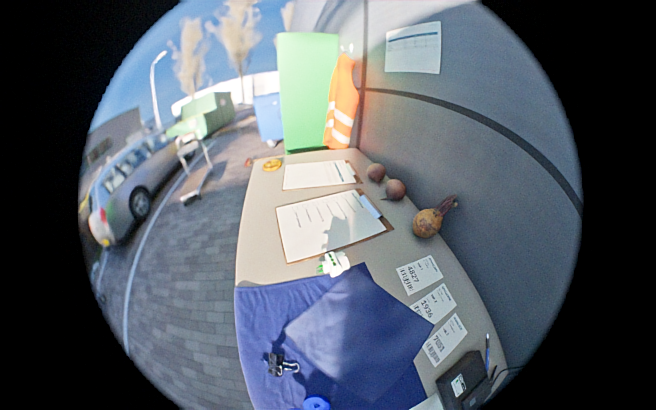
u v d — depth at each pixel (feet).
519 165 0.437
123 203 2.659
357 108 2.582
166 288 2.643
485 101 0.538
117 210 2.120
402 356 0.587
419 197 1.651
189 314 2.371
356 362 0.598
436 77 0.872
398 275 1.089
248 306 0.847
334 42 2.271
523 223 0.446
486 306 0.672
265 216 1.557
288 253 1.229
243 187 7.072
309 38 2.078
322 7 2.013
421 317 0.791
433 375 0.395
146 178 4.830
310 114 3.552
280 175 2.176
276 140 12.492
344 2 1.182
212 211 5.710
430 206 1.493
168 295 2.496
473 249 0.949
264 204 1.698
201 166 9.485
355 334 0.757
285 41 1.998
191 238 4.484
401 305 0.892
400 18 0.693
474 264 0.923
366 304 0.915
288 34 1.870
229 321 2.654
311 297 0.967
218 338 2.174
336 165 2.388
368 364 0.579
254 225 1.457
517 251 0.481
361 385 0.456
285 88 2.892
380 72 1.597
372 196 1.842
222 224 5.193
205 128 15.214
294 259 1.189
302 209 1.633
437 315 0.777
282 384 0.444
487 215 0.799
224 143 13.537
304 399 0.366
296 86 2.935
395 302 0.916
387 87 1.610
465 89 0.660
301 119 3.578
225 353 1.905
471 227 0.976
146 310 1.527
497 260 0.672
